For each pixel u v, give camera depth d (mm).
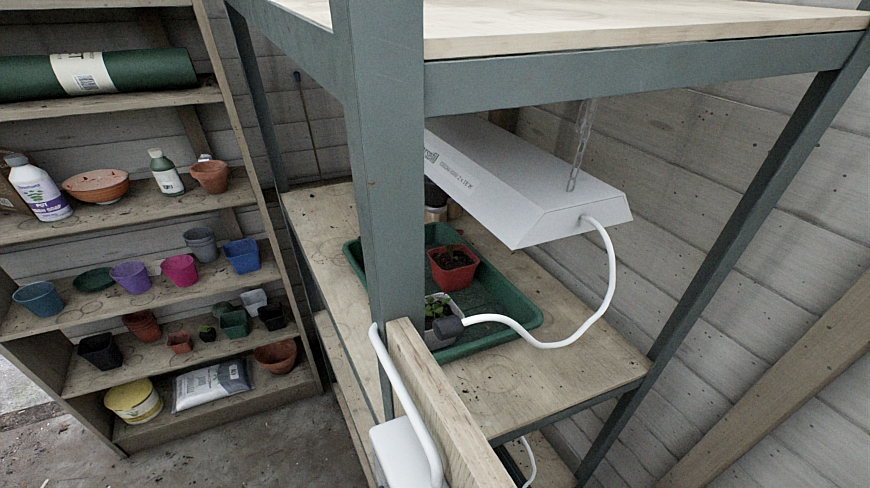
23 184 997
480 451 242
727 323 622
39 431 1777
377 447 312
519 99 249
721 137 549
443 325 271
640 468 898
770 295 550
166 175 1146
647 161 659
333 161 1554
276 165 1123
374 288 316
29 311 1250
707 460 667
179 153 1331
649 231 695
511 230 419
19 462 1668
